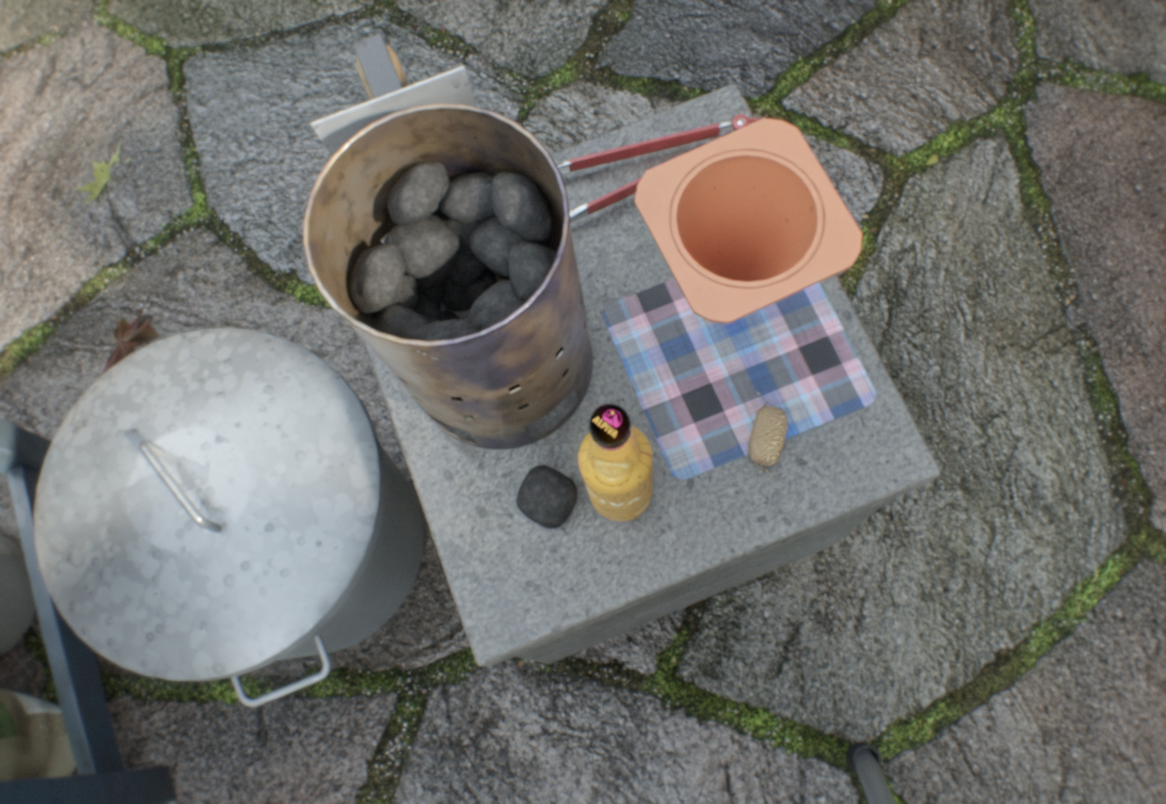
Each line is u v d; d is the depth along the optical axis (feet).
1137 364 4.205
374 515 3.045
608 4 4.901
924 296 4.358
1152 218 4.406
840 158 4.580
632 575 2.644
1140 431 4.117
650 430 2.762
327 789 3.873
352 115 2.173
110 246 4.665
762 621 3.977
